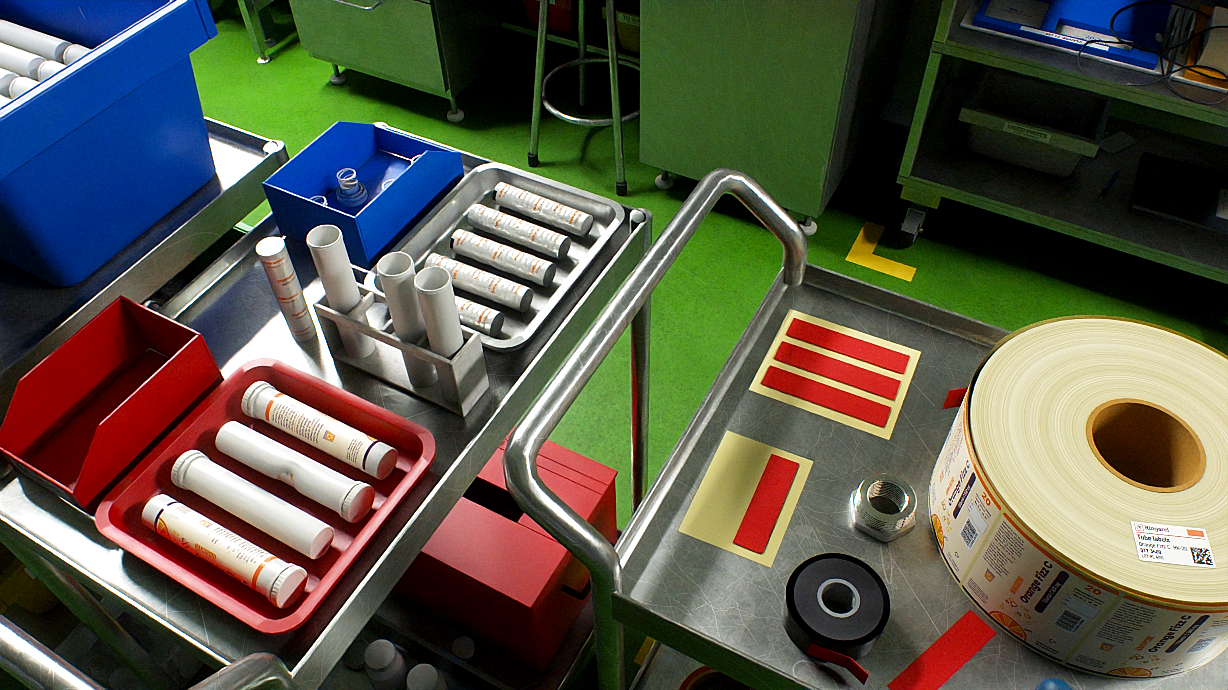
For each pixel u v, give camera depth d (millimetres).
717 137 2134
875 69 2145
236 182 1046
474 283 922
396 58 2480
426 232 976
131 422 778
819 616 675
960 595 715
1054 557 609
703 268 2200
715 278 2177
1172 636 611
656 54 2059
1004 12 1903
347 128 1040
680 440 795
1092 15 1865
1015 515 630
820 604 681
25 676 564
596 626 756
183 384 817
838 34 1813
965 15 1897
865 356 877
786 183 2127
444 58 2419
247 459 786
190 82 988
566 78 2752
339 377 876
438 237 994
